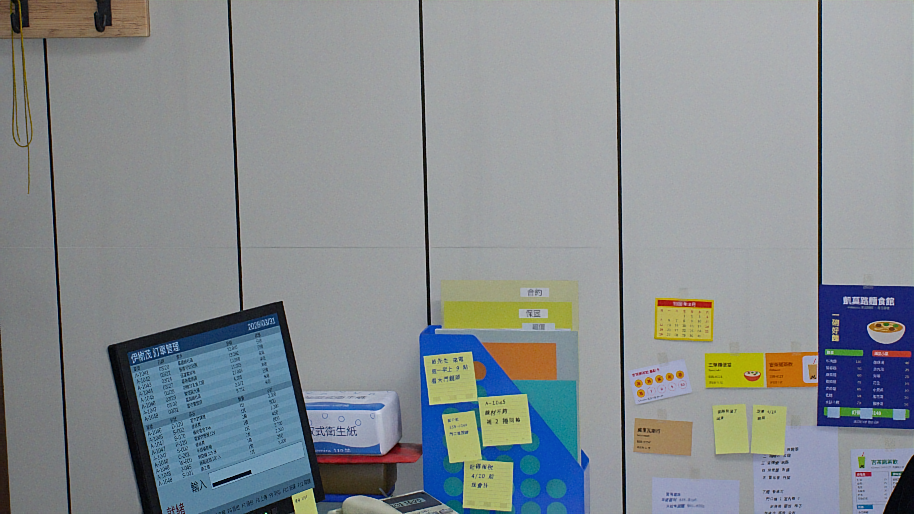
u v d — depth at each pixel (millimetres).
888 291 3517
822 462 3576
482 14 3554
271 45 3618
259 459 3427
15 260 3746
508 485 3574
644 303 3584
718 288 3561
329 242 3653
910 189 3488
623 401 3617
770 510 3602
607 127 3550
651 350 3594
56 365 3763
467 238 3615
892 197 3494
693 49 3509
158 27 3644
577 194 3574
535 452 3559
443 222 3617
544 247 3596
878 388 3542
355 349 3674
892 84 3468
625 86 3535
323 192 3642
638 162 3550
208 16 3628
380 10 3580
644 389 3605
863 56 3468
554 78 3552
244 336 3443
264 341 3478
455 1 3558
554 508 3572
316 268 3663
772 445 3583
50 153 3710
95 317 3739
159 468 3252
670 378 3595
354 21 3590
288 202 3654
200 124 3658
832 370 3550
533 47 3549
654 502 3631
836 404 3556
